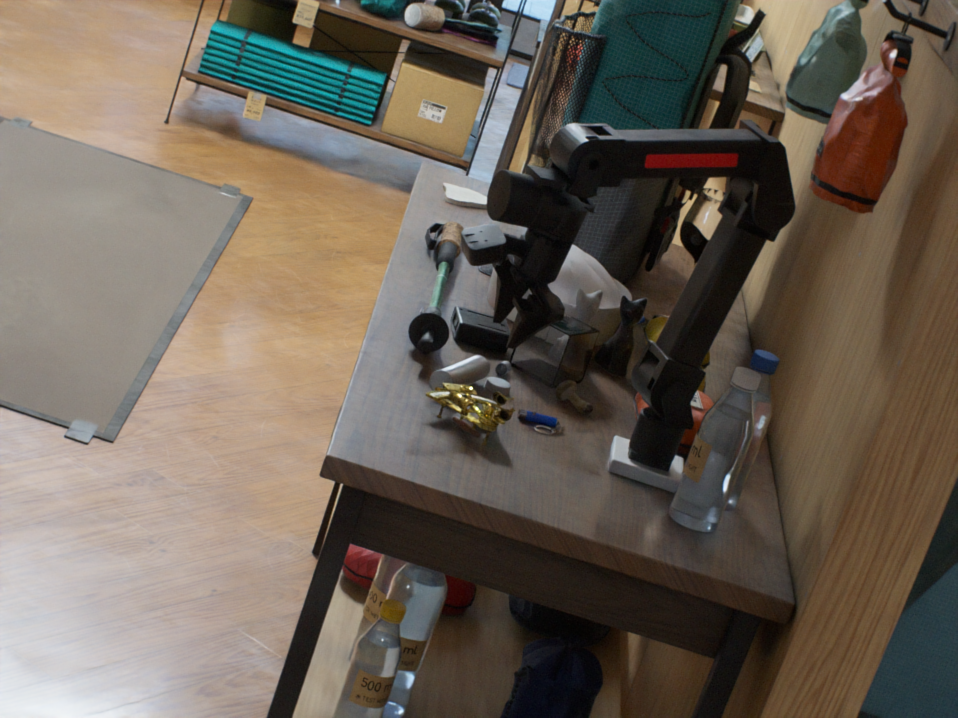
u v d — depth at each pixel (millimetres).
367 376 3162
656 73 3791
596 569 2964
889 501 2799
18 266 5372
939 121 2992
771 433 3464
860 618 2845
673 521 3025
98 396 4821
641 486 3106
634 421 3336
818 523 2944
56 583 4016
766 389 3626
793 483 3183
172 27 8001
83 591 4021
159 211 6074
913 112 3177
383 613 3315
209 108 7177
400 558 2971
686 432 3239
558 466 3078
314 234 6326
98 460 4541
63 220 5769
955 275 2714
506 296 3055
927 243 2841
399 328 3386
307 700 3437
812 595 2839
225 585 4220
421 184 4141
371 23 6773
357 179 6960
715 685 2967
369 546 2968
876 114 2965
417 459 2945
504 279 3043
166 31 7921
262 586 4264
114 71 7233
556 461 3092
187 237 5951
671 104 3804
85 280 5428
